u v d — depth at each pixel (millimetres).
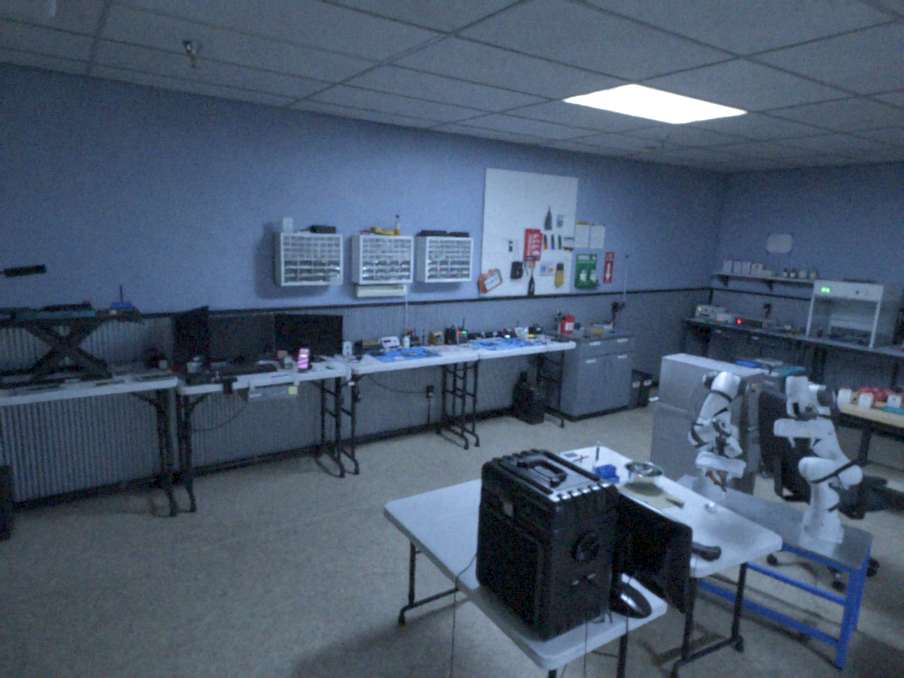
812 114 3923
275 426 4741
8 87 3476
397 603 3062
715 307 7458
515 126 4727
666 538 1970
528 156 5730
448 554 2421
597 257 6543
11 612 2920
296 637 2793
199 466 4463
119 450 4131
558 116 4246
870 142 4975
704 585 3120
